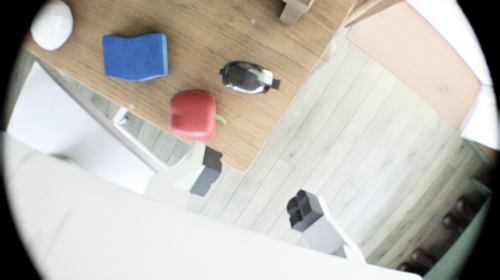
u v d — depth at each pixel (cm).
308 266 6.5
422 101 115.3
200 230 5.5
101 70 35.4
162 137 121.9
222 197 132.7
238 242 5.8
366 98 115.3
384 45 106.8
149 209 5.1
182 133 30.7
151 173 45.4
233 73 22.8
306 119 118.7
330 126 119.8
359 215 136.6
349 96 115.0
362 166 126.7
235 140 39.0
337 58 109.5
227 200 133.3
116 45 31.8
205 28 33.7
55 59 34.6
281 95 36.7
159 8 32.7
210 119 30.6
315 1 32.4
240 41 34.3
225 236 5.8
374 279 7.8
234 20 33.3
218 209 135.2
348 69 111.0
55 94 40.4
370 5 50.8
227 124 38.1
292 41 34.2
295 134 121.2
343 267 7.4
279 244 6.7
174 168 7.8
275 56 34.9
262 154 124.6
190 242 5.1
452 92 113.0
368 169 127.3
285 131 120.7
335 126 119.8
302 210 11.6
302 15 33.1
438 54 107.2
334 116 118.2
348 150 123.8
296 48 34.5
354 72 111.4
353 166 126.7
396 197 133.0
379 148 123.5
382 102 115.8
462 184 131.0
